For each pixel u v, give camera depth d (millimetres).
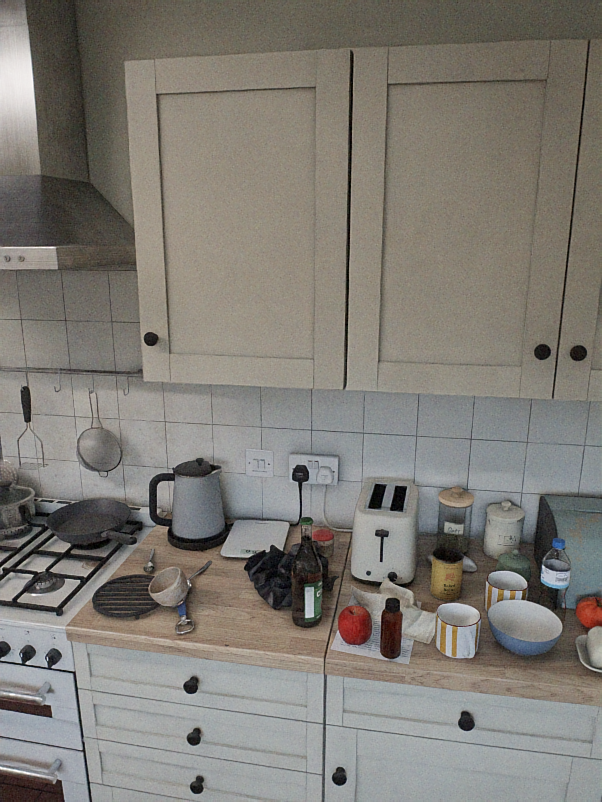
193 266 1417
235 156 1336
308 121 1291
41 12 1472
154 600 1463
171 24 1592
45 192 1443
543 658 1278
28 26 1419
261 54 1266
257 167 1334
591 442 1666
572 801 1283
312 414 1791
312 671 1292
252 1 1543
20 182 1487
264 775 1415
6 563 1692
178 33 1594
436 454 1754
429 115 1246
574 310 1284
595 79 1168
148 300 1449
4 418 1986
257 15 1549
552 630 1314
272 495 1881
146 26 1604
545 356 1288
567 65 1171
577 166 1218
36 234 1330
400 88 1242
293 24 1540
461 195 1274
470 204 1275
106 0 1605
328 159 1296
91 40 1638
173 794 1483
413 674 1249
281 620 1410
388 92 1248
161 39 1606
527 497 1738
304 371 1425
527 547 1743
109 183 1731
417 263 1325
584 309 1280
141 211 1397
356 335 1381
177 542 1729
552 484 1715
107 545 1797
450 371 1364
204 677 1382
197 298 1435
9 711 1506
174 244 1411
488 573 1608
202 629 1376
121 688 1425
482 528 1787
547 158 1219
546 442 1689
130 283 1789
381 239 1318
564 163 1216
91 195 1663
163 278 1429
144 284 1441
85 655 1419
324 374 1418
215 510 1743
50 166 1541
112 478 1969
